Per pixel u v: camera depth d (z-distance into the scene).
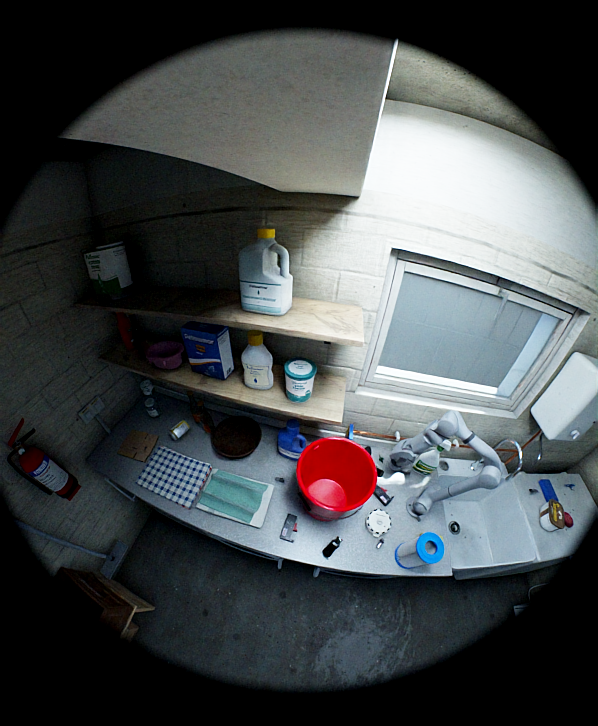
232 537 0.686
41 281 0.525
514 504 0.792
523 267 0.472
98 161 0.510
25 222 0.393
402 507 0.811
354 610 0.930
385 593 1.008
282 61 0.054
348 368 0.856
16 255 0.401
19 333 0.475
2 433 0.414
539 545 0.568
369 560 0.636
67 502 0.672
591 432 0.706
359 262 0.619
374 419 0.992
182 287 0.802
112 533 0.932
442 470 0.991
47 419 0.616
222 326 0.740
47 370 0.613
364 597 0.998
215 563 1.133
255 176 0.328
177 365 0.856
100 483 0.898
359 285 0.661
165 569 1.023
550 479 0.843
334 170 0.265
